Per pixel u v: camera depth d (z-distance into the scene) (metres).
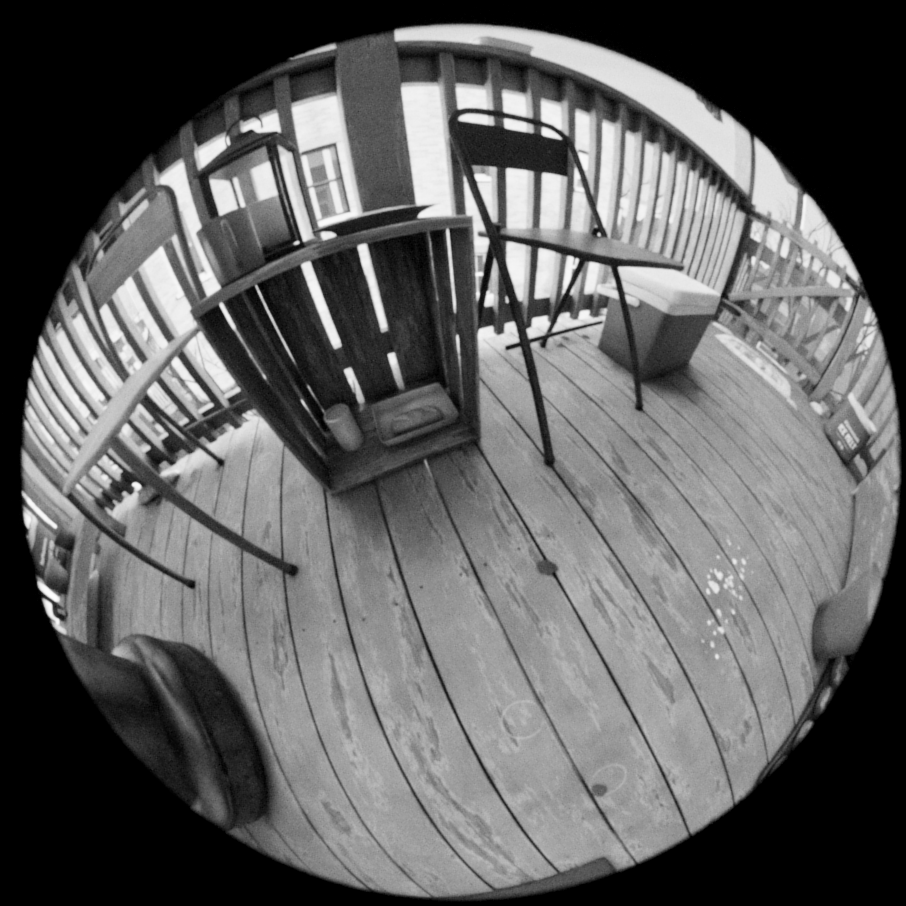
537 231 0.441
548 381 0.804
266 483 0.639
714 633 0.321
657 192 0.519
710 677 0.269
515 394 0.773
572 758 0.246
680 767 0.163
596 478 0.576
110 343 0.224
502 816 0.181
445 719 0.316
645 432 0.650
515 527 0.523
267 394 0.397
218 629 0.389
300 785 0.198
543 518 0.529
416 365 0.768
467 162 0.311
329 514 0.570
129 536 0.527
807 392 0.971
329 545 0.523
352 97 0.161
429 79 0.175
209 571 0.480
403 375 0.777
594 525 0.514
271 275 0.228
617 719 0.276
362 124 0.235
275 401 0.425
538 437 0.664
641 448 0.620
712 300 0.572
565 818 0.157
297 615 0.429
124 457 0.161
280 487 0.628
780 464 0.523
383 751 0.275
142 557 0.303
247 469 0.677
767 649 0.245
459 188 0.456
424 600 0.447
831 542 0.297
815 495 0.417
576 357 0.888
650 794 0.143
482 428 0.696
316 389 0.680
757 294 0.818
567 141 0.330
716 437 0.619
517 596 0.440
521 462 0.620
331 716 0.310
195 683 0.226
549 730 0.287
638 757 0.214
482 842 0.137
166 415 0.459
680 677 0.292
